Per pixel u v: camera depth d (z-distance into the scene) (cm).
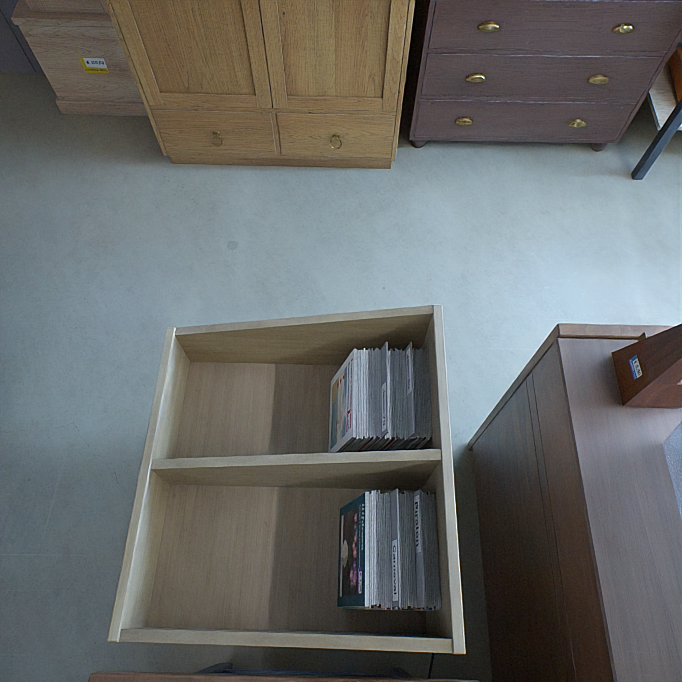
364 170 241.9
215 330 114.5
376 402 105.7
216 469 102.9
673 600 89.3
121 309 210.1
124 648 160.4
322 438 120.6
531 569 122.9
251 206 232.6
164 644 160.9
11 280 215.4
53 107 257.2
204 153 232.5
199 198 234.3
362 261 220.7
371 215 231.0
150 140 248.7
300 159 238.5
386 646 82.5
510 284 216.4
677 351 91.2
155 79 201.5
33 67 264.8
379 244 224.4
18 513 176.8
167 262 219.7
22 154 244.2
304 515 113.4
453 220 230.1
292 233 226.6
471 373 199.4
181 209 231.6
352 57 191.6
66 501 178.5
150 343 203.8
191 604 106.0
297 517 113.2
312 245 224.0
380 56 191.0
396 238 225.8
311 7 176.4
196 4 176.5
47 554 171.5
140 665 158.6
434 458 93.1
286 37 185.6
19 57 259.8
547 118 228.2
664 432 101.7
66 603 165.5
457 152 247.0
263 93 204.7
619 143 249.9
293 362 127.5
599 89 215.5
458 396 195.5
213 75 199.3
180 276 216.9
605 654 87.4
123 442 187.2
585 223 229.9
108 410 192.2
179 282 215.6
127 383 196.7
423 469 99.3
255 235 226.0
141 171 240.6
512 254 222.7
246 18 179.4
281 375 127.2
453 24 193.2
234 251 222.4
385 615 105.4
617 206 233.9
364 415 104.6
